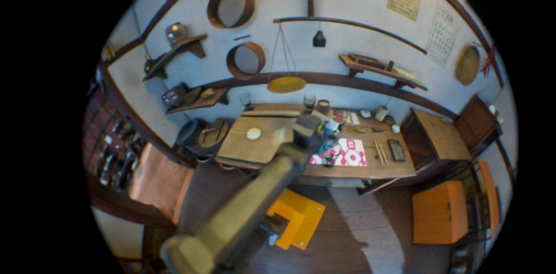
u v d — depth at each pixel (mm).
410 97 623
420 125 598
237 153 569
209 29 377
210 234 79
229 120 1148
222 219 102
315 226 940
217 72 669
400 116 814
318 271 660
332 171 538
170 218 793
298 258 756
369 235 829
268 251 793
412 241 644
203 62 576
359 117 761
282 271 665
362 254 716
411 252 560
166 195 984
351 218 967
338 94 782
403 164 527
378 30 216
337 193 1140
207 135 891
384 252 673
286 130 652
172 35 216
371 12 282
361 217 959
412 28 250
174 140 948
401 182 879
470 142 349
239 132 657
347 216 985
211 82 741
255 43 471
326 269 667
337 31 427
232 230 95
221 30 406
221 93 716
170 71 555
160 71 474
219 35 432
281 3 315
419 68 429
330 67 623
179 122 1004
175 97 615
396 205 966
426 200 705
